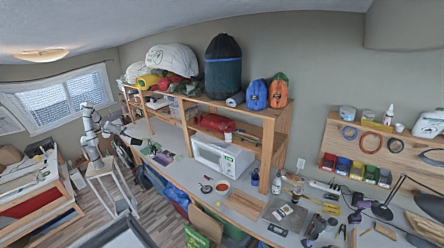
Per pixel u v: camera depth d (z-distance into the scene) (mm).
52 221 1706
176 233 1923
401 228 823
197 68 1708
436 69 638
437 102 671
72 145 2769
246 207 1231
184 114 1638
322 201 1194
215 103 1302
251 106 1118
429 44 180
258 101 1094
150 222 2059
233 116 1795
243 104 1247
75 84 2642
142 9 786
